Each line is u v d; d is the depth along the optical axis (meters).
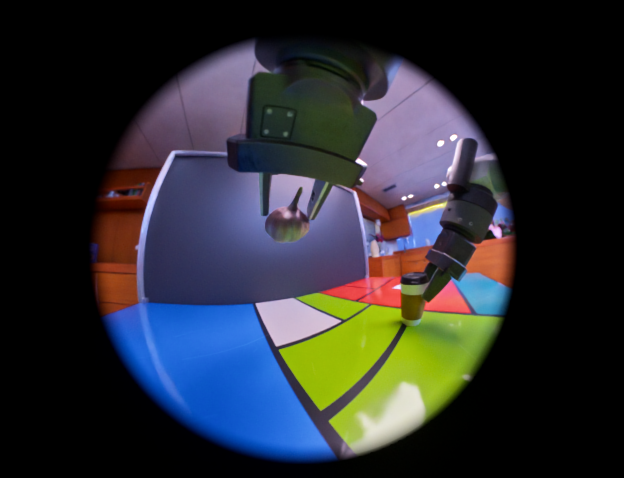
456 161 0.057
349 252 0.738
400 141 0.627
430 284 0.115
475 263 0.287
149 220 0.213
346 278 0.692
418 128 0.414
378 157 0.932
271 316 0.299
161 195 0.243
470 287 0.127
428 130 0.380
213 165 0.380
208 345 0.123
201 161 0.344
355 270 0.749
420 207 1.733
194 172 0.329
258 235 0.470
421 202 1.645
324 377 0.088
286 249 0.524
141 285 0.165
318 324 0.244
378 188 1.561
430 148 0.540
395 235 2.211
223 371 0.080
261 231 0.479
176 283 0.264
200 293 0.312
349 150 0.059
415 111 0.294
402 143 0.640
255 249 0.456
